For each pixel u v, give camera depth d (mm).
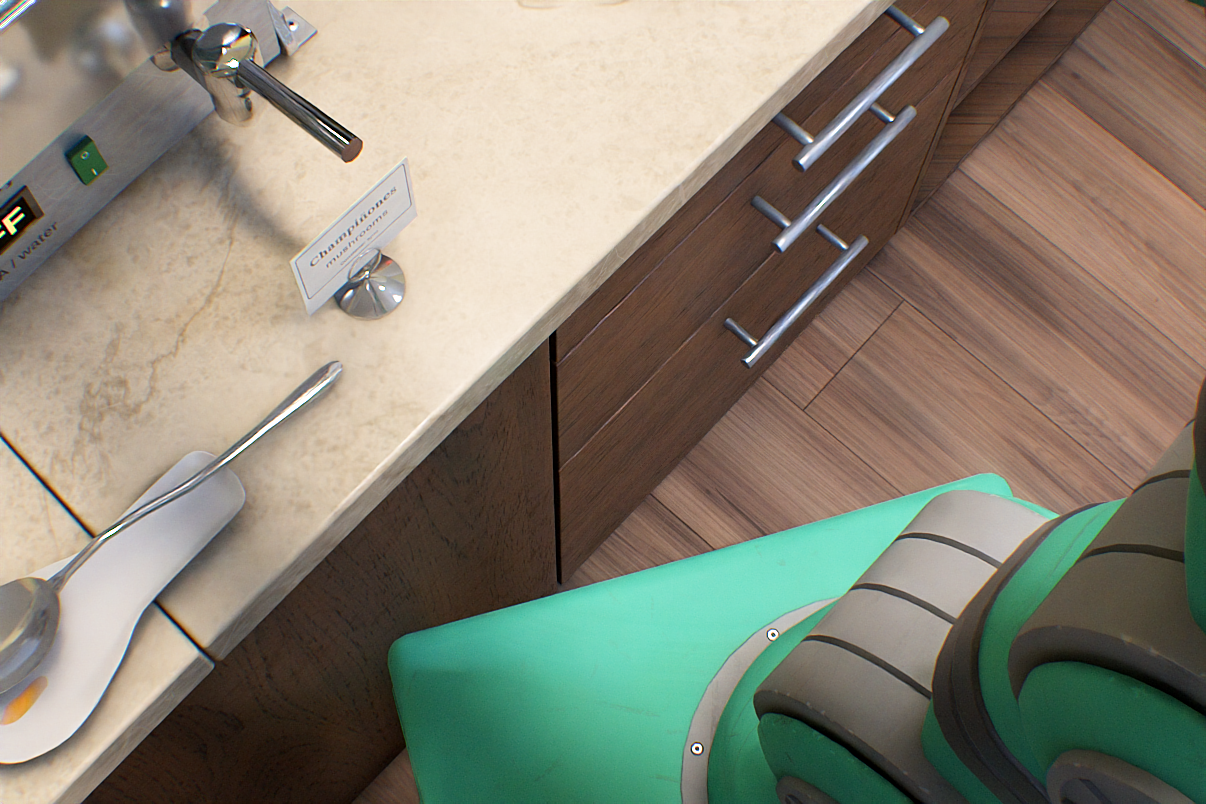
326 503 779
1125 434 1746
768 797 552
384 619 1107
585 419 1175
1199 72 1940
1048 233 1841
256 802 1174
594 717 666
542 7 893
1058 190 1864
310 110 697
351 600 1009
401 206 785
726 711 626
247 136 858
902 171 1506
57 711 726
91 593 754
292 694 1048
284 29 844
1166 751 261
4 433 790
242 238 834
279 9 891
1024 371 1772
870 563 693
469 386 807
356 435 793
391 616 1117
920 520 496
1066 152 1885
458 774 655
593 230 839
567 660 675
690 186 873
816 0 900
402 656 675
